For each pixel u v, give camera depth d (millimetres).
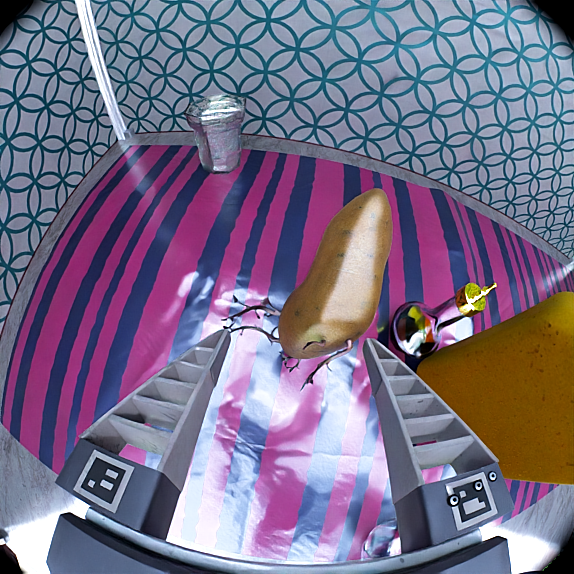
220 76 281
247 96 314
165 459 60
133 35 189
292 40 217
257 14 181
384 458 194
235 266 270
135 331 231
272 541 152
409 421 78
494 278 298
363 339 246
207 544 143
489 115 221
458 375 160
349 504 173
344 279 124
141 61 240
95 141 321
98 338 222
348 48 214
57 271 249
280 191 325
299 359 163
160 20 175
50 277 244
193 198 310
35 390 182
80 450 52
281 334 152
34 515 99
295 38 213
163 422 87
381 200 121
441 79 209
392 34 175
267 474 185
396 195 346
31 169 204
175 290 254
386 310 262
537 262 335
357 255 123
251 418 207
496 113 211
